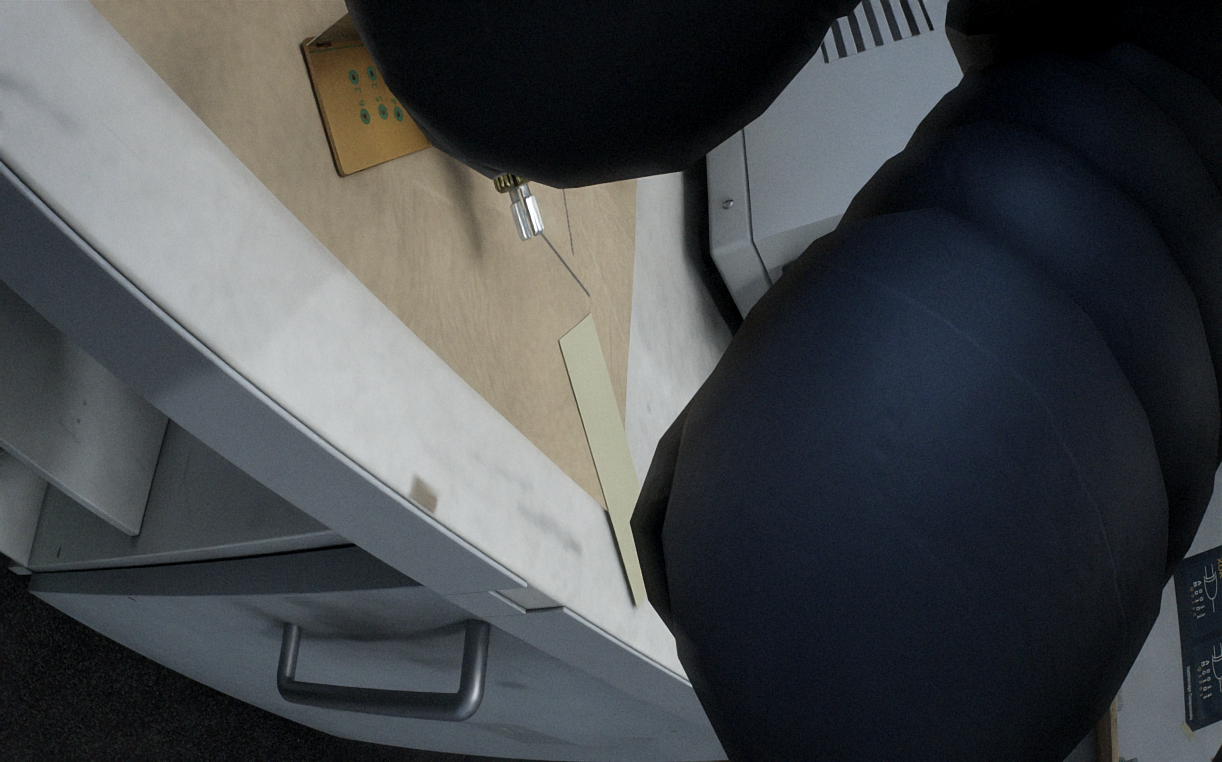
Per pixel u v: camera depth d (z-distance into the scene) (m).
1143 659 1.339
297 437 0.112
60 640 0.619
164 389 0.104
